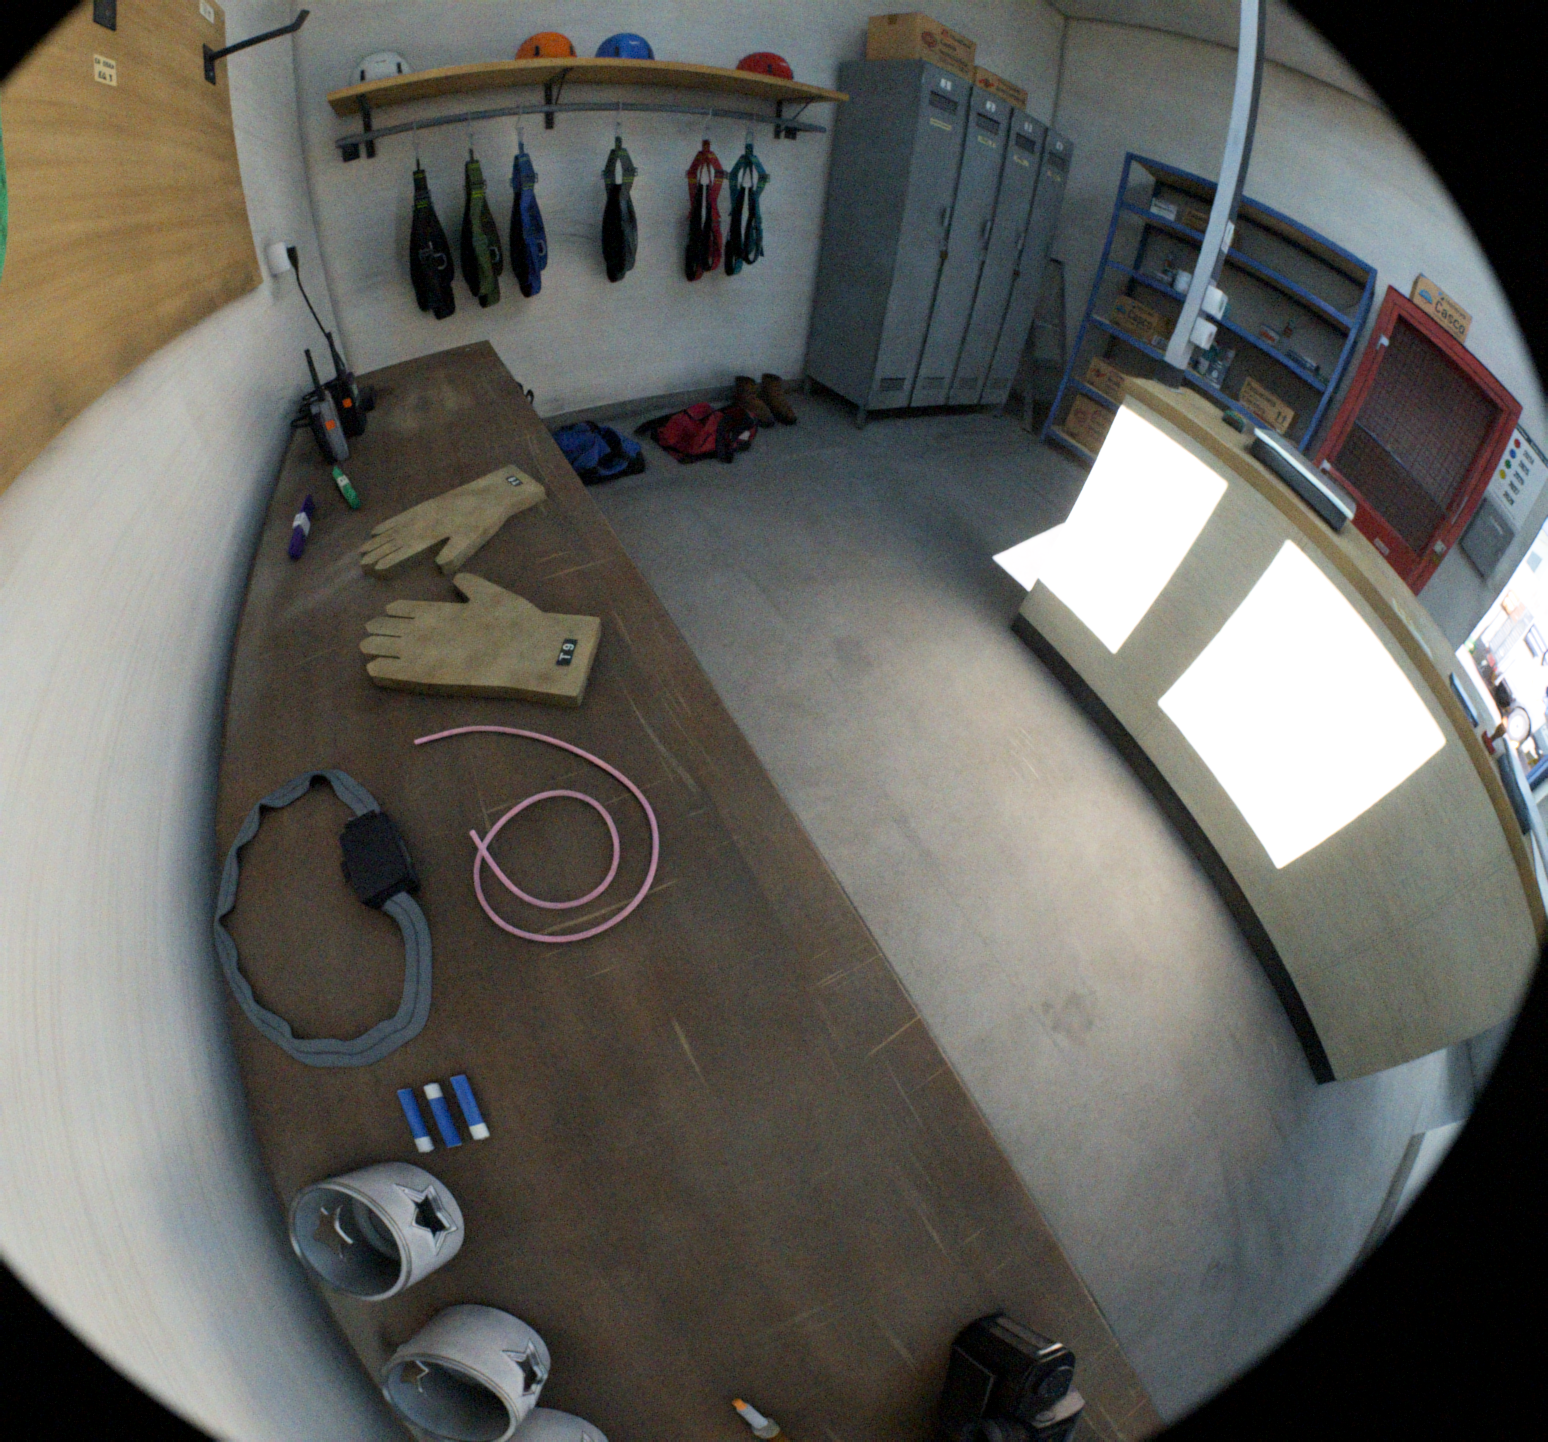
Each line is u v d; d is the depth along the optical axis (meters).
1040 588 1.385
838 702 1.368
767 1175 0.225
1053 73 1.285
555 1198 0.211
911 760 1.259
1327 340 0.938
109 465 0.280
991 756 1.264
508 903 0.336
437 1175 0.210
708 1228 0.202
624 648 0.484
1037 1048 0.792
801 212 1.884
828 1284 0.170
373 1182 0.164
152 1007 0.190
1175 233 1.379
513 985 0.300
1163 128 1.037
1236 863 0.881
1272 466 0.673
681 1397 0.110
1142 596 1.063
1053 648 1.421
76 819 0.191
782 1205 0.211
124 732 0.271
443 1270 0.164
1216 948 0.848
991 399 2.592
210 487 0.499
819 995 0.301
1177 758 1.054
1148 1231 0.415
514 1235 0.190
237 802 0.362
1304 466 0.600
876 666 1.449
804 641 1.500
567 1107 0.251
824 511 1.922
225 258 0.482
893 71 1.115
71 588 0.227
